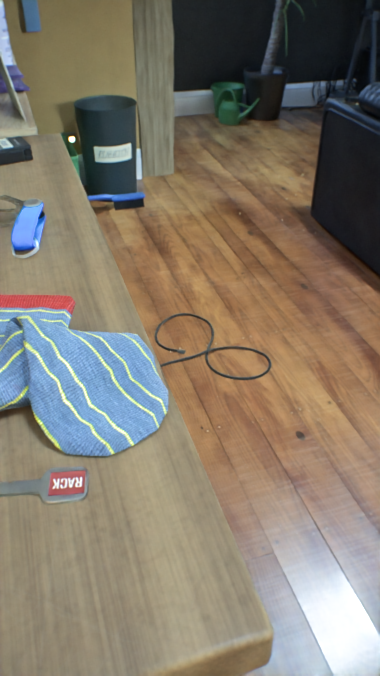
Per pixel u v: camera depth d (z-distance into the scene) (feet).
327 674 3.404
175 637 0.807
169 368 5.737
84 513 0.975
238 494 4.474
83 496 0.997
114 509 0.982
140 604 0.845
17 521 0.962
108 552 0.915
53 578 0.879
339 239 7.855
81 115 8.418
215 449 4.856
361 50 13.753
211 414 5.202
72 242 1.801
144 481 1.032
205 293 6.899
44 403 1.104
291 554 4.051
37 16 8.062
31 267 1.670
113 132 8.470
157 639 0.804
